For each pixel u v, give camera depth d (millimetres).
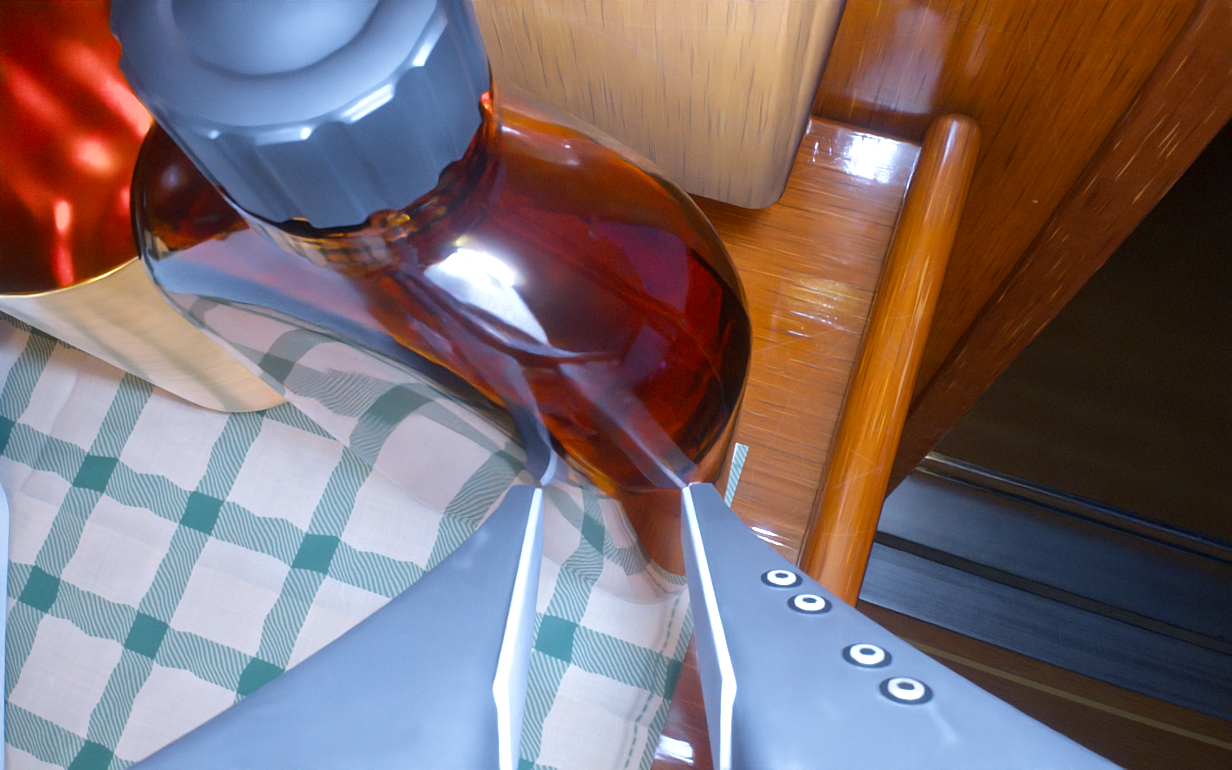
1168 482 721
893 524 1084
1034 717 1092
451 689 97
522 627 117
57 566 298
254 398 282
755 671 100
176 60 90
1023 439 740
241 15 90
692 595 135
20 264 248
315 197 97
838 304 305
